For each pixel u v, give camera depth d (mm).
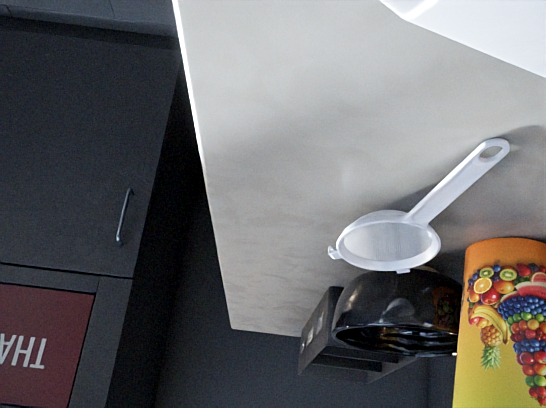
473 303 420
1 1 1651
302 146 338
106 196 1428
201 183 2115
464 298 434
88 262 1361
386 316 452
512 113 287
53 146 1473
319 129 319
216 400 1828
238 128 327
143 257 1425
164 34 1706
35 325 1301
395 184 369
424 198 356
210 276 1982
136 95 1545
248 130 328
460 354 416
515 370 381
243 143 342
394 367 650
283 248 501
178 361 1867
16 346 1281
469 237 435
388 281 469
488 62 254
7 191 1418
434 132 310
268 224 454
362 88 281
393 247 431
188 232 2039
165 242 1673
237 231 475
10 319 1303
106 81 1557
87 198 1423
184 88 1679
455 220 410
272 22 246
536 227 406
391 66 264
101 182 1442
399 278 468
